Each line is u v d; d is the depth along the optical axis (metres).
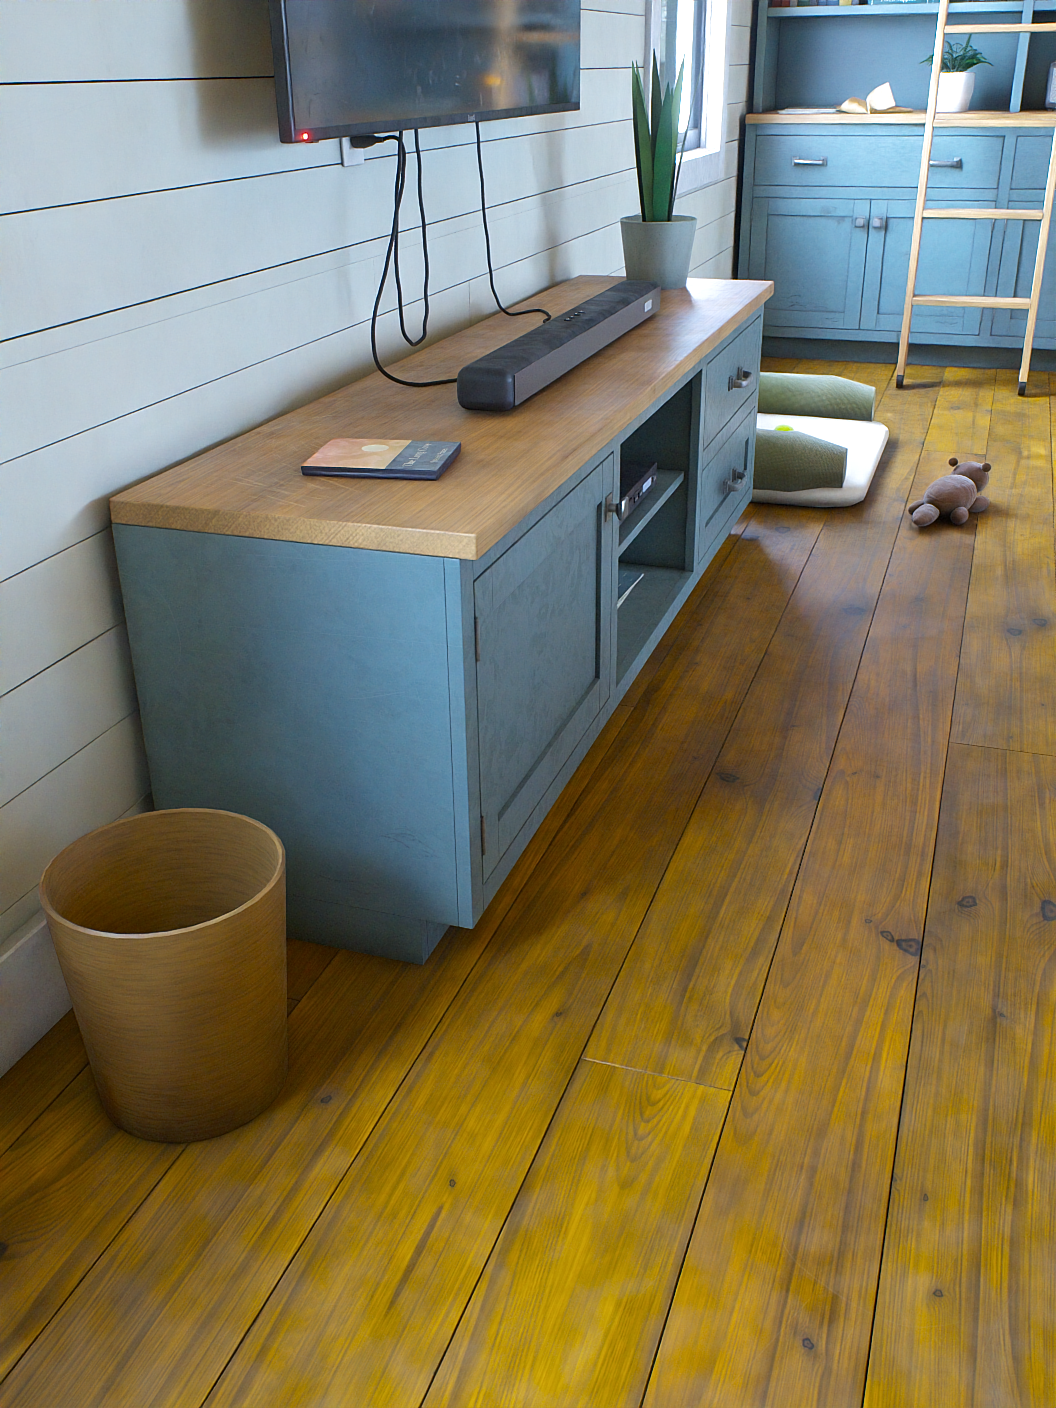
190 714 1.660
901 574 2.979
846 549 3.135
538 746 1.848
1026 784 2.111
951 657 2.562
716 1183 1.368
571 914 1.804
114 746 1.681
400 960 1.715
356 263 2.134
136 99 1.557
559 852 1.947
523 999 1.642
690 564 2.691
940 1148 1.408
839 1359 1.181
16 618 1.476
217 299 1.771
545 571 1.774
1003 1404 1.140
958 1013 1.607
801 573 3.001
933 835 1.976
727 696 2.418
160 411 1.682
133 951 1.295
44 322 1.456
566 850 1.951
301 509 1.518
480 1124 1.449
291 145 1.899
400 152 2.029
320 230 2.010
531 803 1.825
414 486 1.595
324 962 1.714
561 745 1.930
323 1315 1.230
